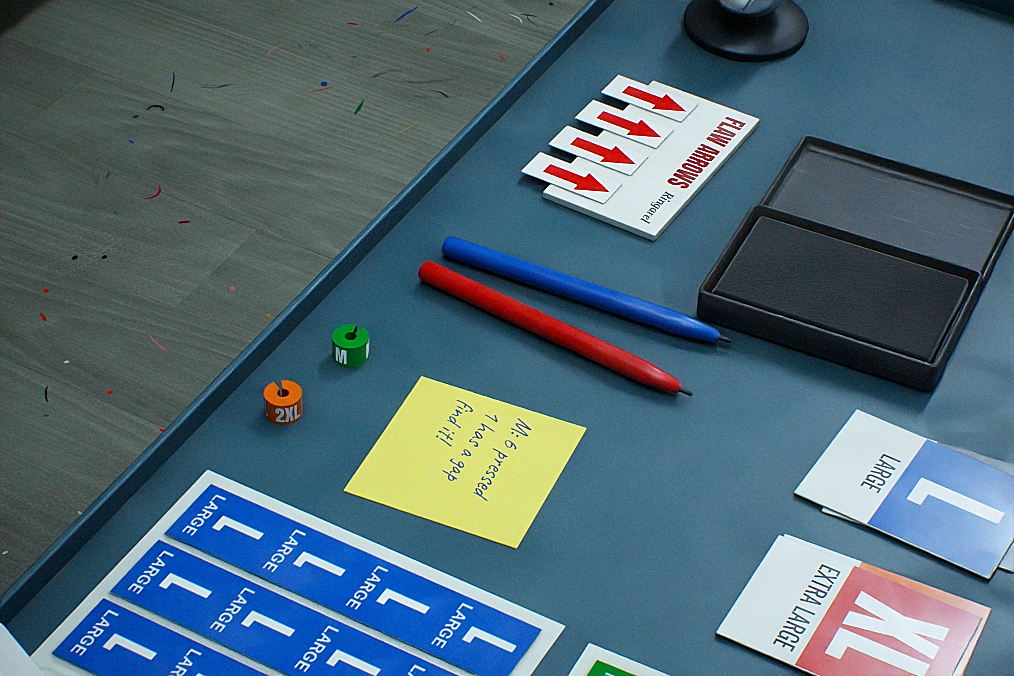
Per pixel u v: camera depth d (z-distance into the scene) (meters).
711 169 1.086
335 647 0.855
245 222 2.458
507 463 0.935
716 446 0.948
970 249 1.048
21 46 2.696
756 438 0.952
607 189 1.070
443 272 1.012
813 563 0.896
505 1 2.807
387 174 2.532
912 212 1.068
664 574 0.892
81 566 0.884
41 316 2.329
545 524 0.910
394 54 2.711
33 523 2.109
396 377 0.973
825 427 0.959
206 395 0.943
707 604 0.881
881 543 0.909
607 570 0.892
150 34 2.724
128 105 2.613
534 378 0.976
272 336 0.977
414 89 2.658
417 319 1.002
